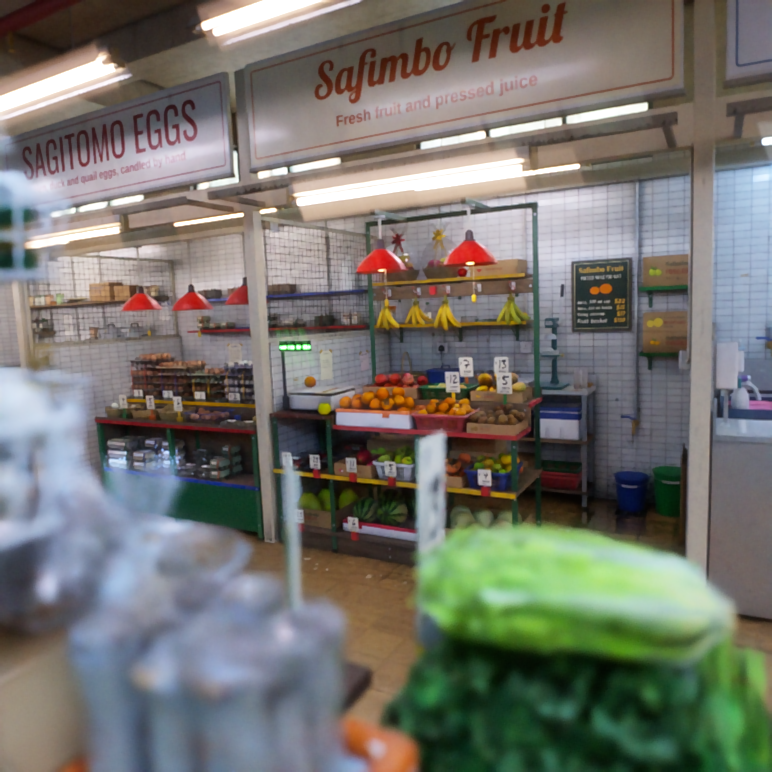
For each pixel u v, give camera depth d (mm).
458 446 3698
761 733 571
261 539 4074
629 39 2640
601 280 4446
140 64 4029
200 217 3966
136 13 3825
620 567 512
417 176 2796
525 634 510
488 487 3248
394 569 3527
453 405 3473
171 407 4428
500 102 2936
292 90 3476
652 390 4388
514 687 552
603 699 515
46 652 462
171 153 3966
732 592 2808
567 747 539
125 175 4189
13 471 392
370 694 2373
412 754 462
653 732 489
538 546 540
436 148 3156
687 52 4019
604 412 4566
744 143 3935
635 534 3894
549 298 4652
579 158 2835
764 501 2702
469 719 573
